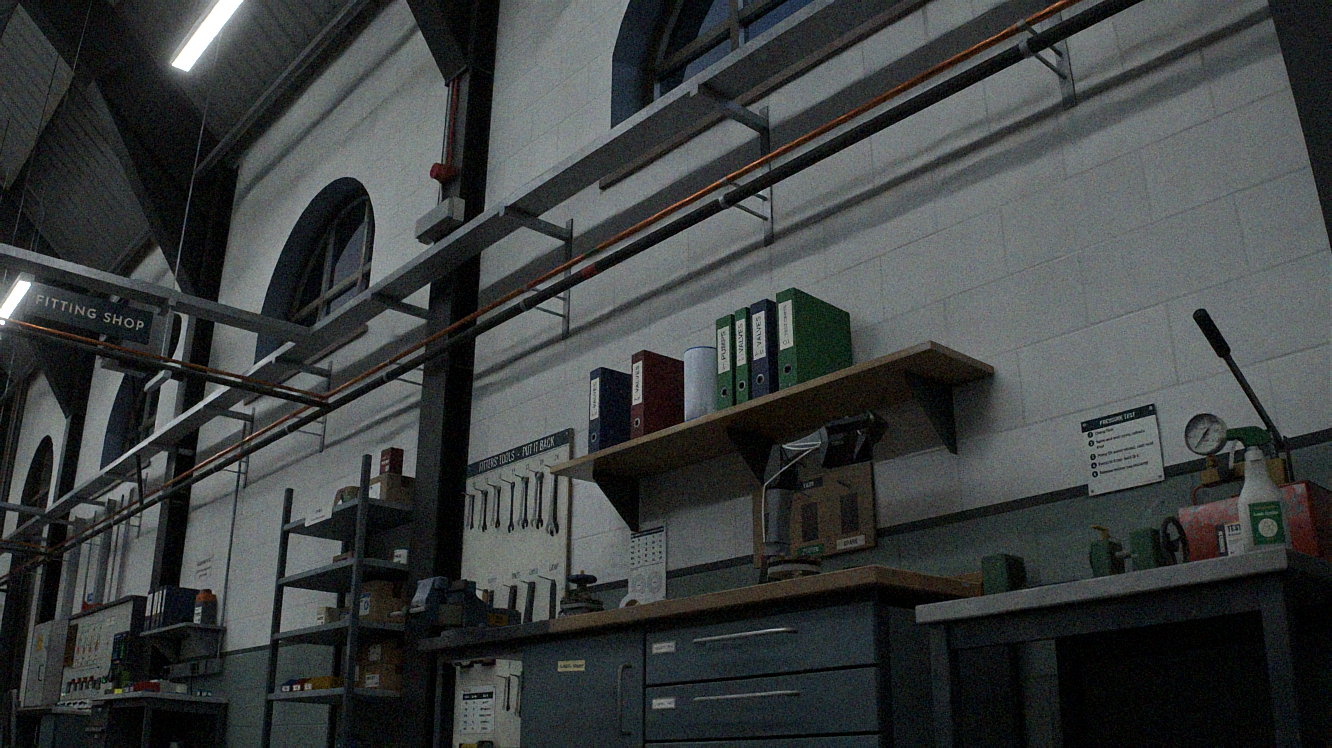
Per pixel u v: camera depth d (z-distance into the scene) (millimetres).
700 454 3887
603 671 3132
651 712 2943
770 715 2629
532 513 4667
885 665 2463
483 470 5040
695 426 3581
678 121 4141
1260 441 2009
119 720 7000
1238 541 2265
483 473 5034
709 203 3908
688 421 3606
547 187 4608
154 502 8152
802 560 2823
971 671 2679
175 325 8386
